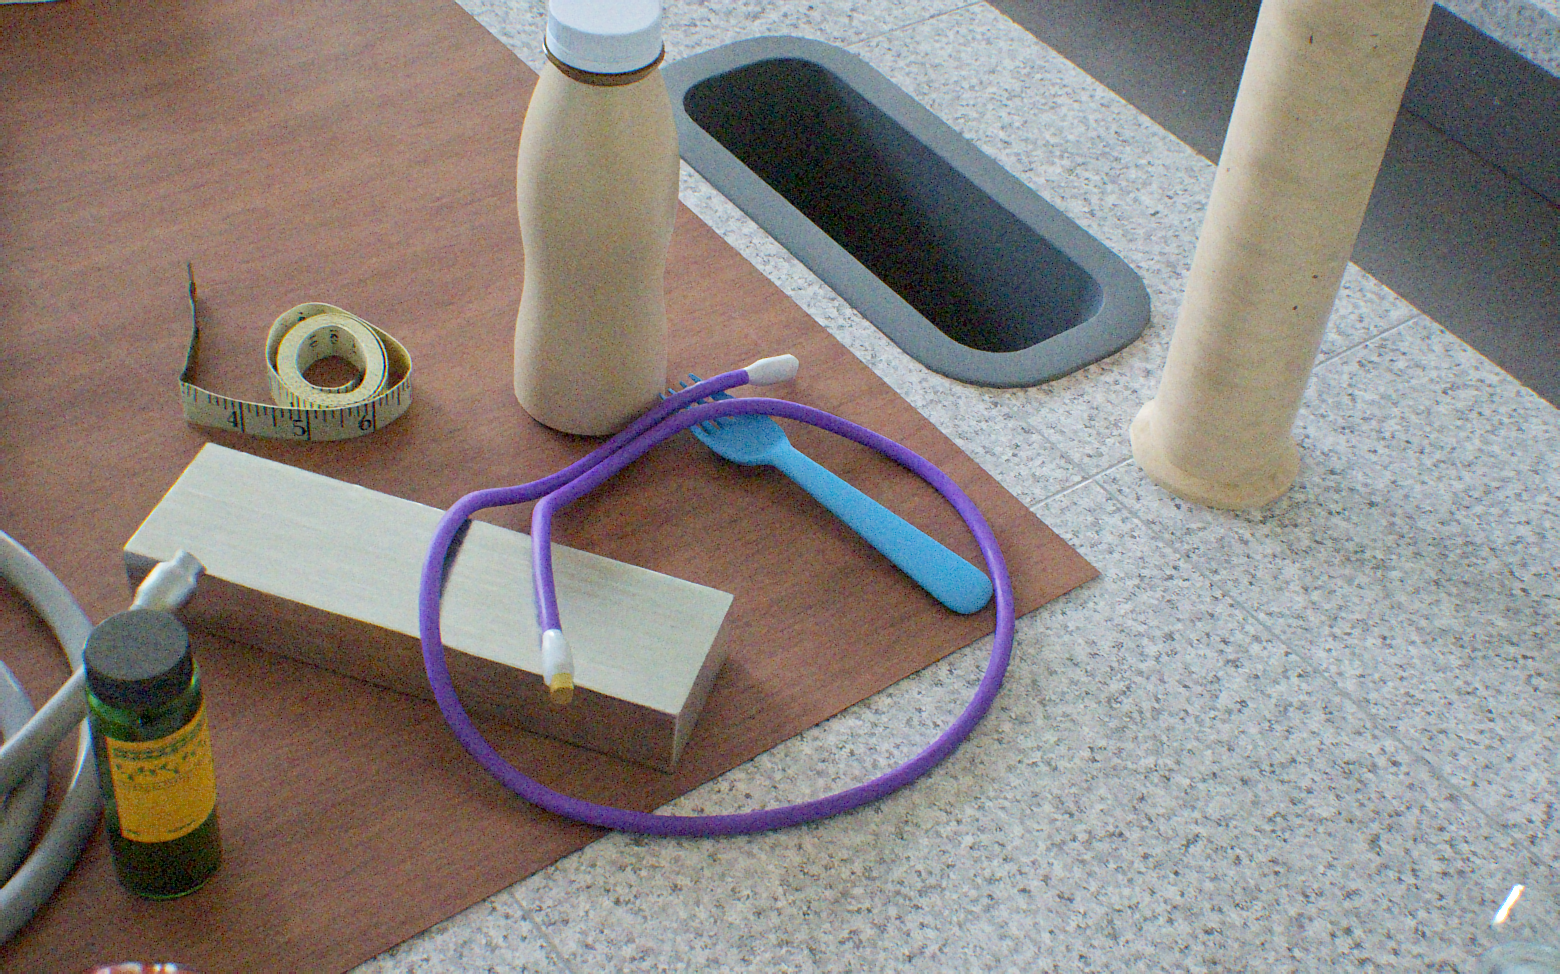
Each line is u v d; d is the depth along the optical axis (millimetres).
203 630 782
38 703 752
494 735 762
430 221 970
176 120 1006
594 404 862
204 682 766
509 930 706
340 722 759
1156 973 719
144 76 1029
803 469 859
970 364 933
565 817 736
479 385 894
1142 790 775
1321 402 943
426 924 703
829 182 1120
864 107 1078
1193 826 766
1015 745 784
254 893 705
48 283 914
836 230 1129
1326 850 764
